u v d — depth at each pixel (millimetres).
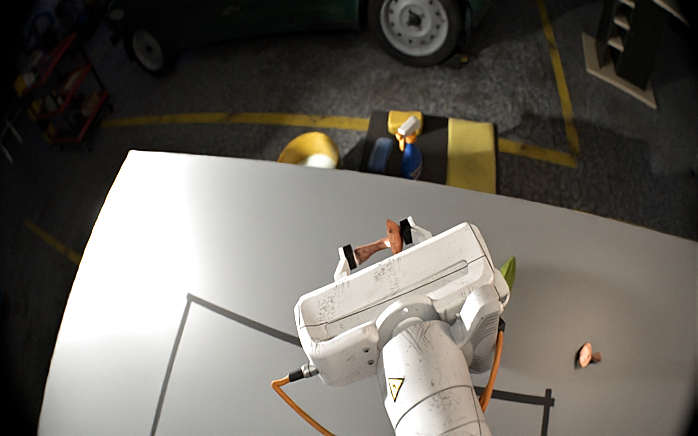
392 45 1989
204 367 640
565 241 629
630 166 1505
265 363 628
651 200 1384
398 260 337
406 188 751
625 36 1572
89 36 4606
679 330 467
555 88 1844
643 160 1503
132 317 720
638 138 1577
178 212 841
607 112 1702
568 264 606
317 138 1576
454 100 1899
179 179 897
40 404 1409
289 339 643
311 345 293
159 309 718
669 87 1732
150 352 671
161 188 898
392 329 299
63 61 4670
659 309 505
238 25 2158
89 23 4488
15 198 2749
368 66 2151
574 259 608
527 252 637
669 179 1407
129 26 2373
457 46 1981
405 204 734
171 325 695
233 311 688
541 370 532
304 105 2077
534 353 549
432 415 217
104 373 660
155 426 589
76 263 1895
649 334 492
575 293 577
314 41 2397
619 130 1627
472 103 1870
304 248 727
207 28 2219
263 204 798
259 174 842
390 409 249
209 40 2314
